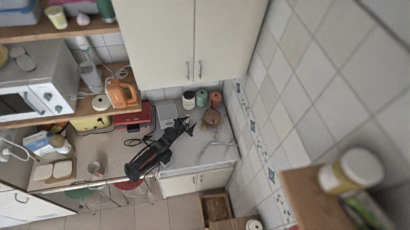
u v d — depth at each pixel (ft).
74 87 4.049
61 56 3.698
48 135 4.435
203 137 5.454
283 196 3.359
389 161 1.614
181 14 2.866
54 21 2.946
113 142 5.355
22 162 4.700
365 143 1.795
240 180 5.574
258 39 3.460
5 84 3.224
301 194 1.851
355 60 1.780
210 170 5.800
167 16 2.857
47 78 3.302
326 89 2.145
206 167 5.808
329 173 1.688
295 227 2.691
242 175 5.338
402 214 1.572
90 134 5.470
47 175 4.753
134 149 5.259
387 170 1.639
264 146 3.804
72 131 5.512
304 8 2.299
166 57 3.425
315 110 2.352
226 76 4.035
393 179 1.602
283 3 2.661
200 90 5.787
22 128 4.850
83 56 4.449
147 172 4.955
